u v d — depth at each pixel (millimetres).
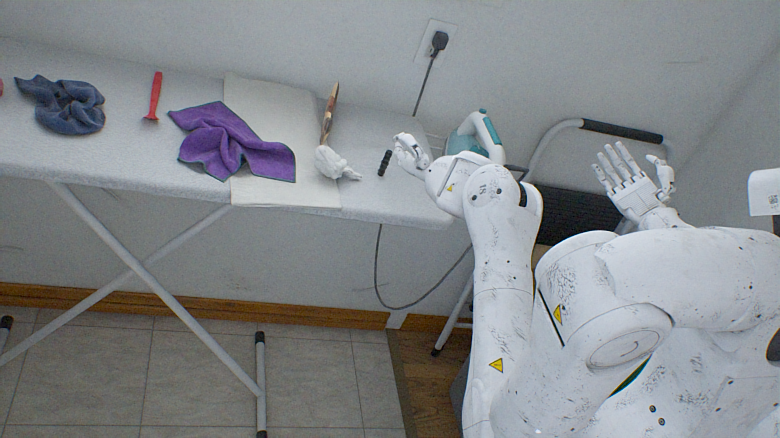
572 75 1594
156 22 1324
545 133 1689
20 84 1115
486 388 770
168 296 1475
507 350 795
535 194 934
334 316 2072
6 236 1640
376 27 1415
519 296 833
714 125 1787
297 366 1956
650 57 1597
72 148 1060
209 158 1131
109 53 1353
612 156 1246
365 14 1389
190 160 1125
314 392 1908
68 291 1792
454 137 1434
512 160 1755
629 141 1780
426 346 2185
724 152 1744
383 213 1207
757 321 605
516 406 673
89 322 1836
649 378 781
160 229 1710
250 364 1907
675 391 742
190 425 1711
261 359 1902
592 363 588
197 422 1723
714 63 1644
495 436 751
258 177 1158
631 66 1606
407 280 2030
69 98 1114
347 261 1922
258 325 2019
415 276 2024
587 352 566
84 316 1844
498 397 718
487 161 944
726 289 571
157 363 1811
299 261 1886
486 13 1437
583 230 1922
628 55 1581
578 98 1646
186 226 1719
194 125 1156
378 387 1997
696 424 719
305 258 1882
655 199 1175
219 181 1119
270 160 1201
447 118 1619
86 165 1043
